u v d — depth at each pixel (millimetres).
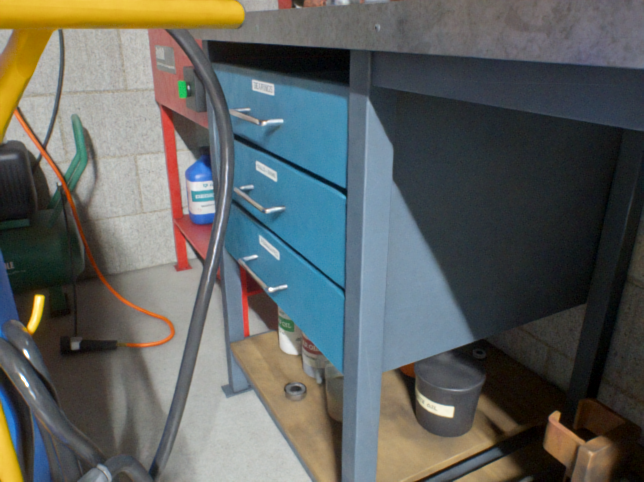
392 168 618
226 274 1228
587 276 959
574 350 1105
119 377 1421
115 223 1956
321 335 803
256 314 1737
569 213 871
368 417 744
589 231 915
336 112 644
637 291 958
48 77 1699
